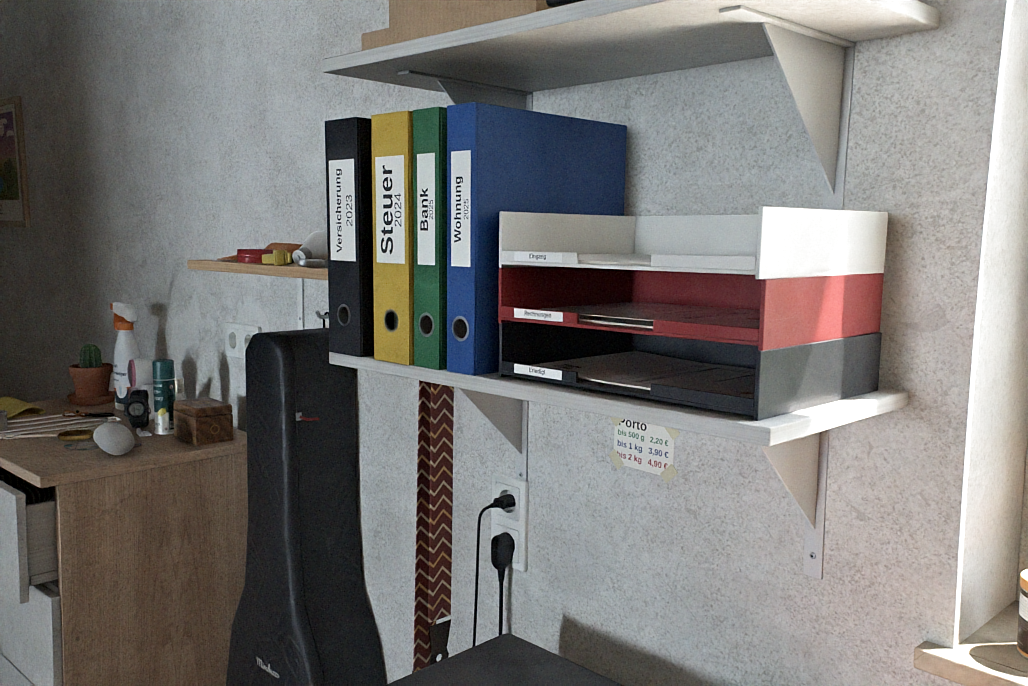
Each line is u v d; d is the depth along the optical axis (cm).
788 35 94.9
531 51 108.0
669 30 96.7
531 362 110.8
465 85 129.7
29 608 180.4
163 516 184.7
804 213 86.8
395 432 169.8
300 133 183.6
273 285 196.1
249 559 179.4
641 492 129.7
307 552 171.4
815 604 112.2
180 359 230.2
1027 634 99.0
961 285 97.4
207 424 192.5
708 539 122.3
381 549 176.0
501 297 106.1
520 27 98.1
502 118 107.7
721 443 119.6
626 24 94.1
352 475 177.7
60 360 287.8
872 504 106.1
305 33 179.2
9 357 320.7
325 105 176.7
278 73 187.3
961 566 100.9
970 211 96.3
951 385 98.9
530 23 97.1
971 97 95.4
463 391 135.3
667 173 122.1
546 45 104.5
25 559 167.9
